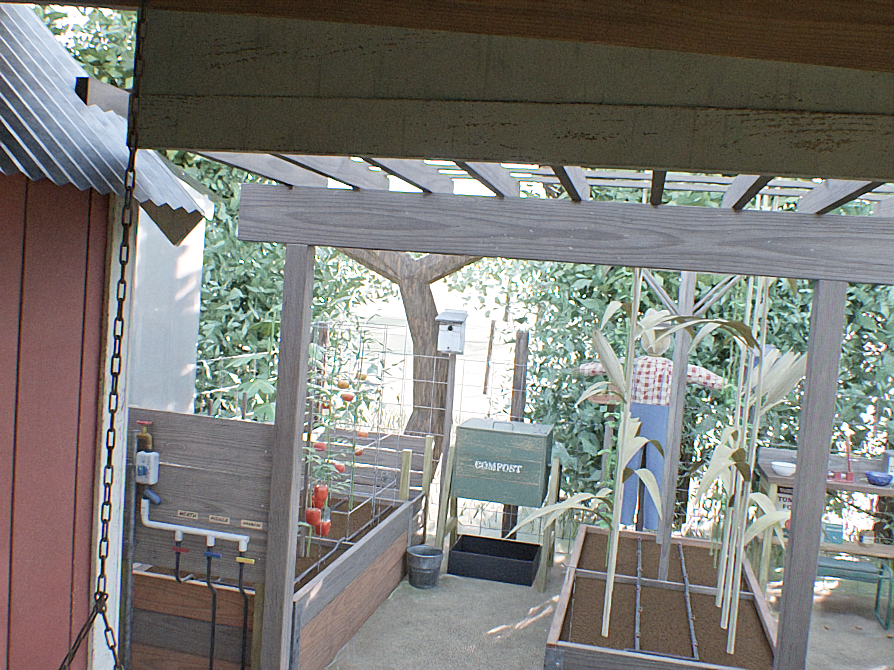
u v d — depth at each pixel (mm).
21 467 1716
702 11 1643
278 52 1854
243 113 1865
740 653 3264
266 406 4430
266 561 3300
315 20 1829
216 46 1886
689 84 1664
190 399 4262
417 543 5677
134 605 3560
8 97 1668
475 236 3072
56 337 1790
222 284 7633
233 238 7421
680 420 3983
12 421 1680
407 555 4993
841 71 1600
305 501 4023
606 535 4838
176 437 3413
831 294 2805
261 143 1858
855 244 2787
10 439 1678
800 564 2859
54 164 1595
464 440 5172
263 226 3254
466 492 5182
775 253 2845
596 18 1689
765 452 5345
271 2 1842
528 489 5096
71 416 1862
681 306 4661
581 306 6667
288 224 3231
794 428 7462
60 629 1880
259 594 3378
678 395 3981
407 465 5217
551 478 5198
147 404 8039
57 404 1812
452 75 1769
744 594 3906
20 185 1644
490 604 4770
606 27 1685
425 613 4563
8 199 1616
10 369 1662
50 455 1802
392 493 5261
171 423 3416
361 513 4893
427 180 3022
